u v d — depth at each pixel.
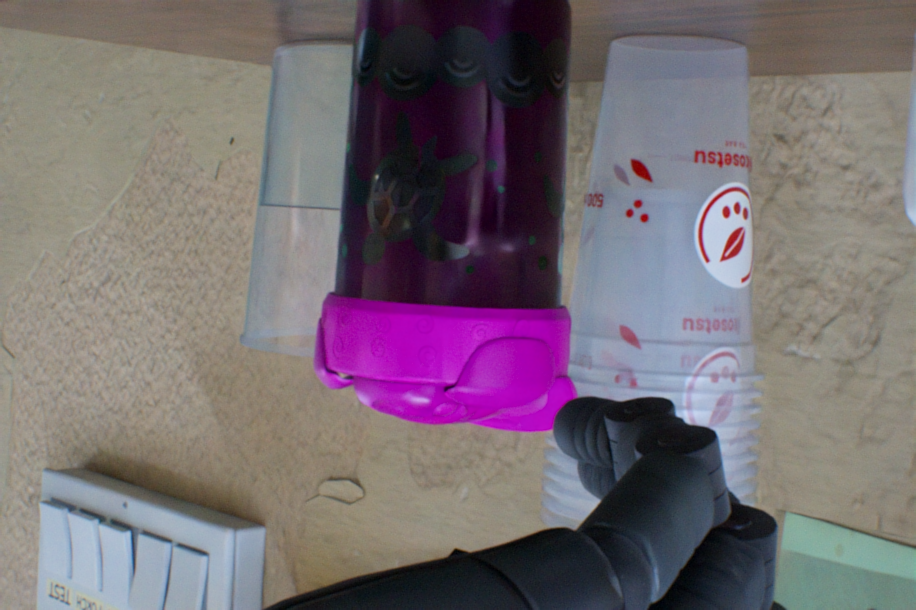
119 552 1.041
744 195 0.575
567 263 0.790
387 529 0.897
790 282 0.690
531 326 0.449
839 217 0.671
